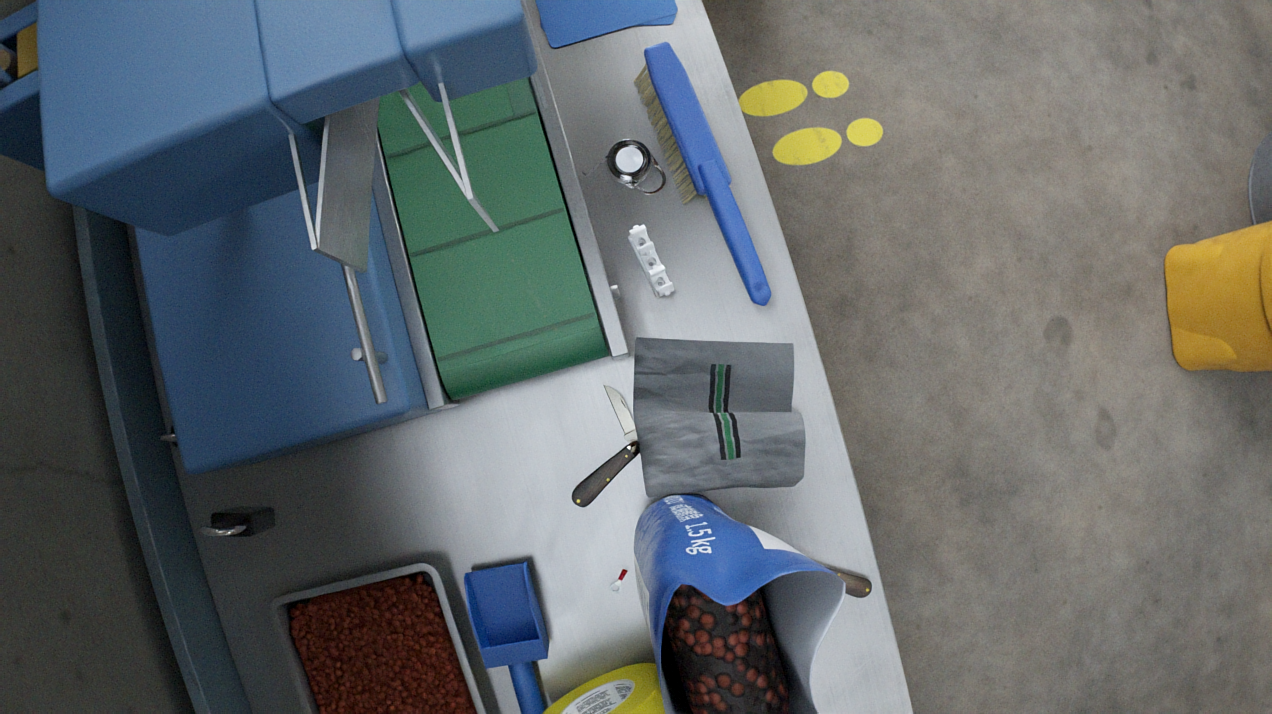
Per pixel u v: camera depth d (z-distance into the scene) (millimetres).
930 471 1553
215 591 765
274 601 725
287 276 631
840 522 762
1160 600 1526
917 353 1567
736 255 706
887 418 1561
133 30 310
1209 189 1579
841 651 754
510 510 767
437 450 771
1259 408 1547
